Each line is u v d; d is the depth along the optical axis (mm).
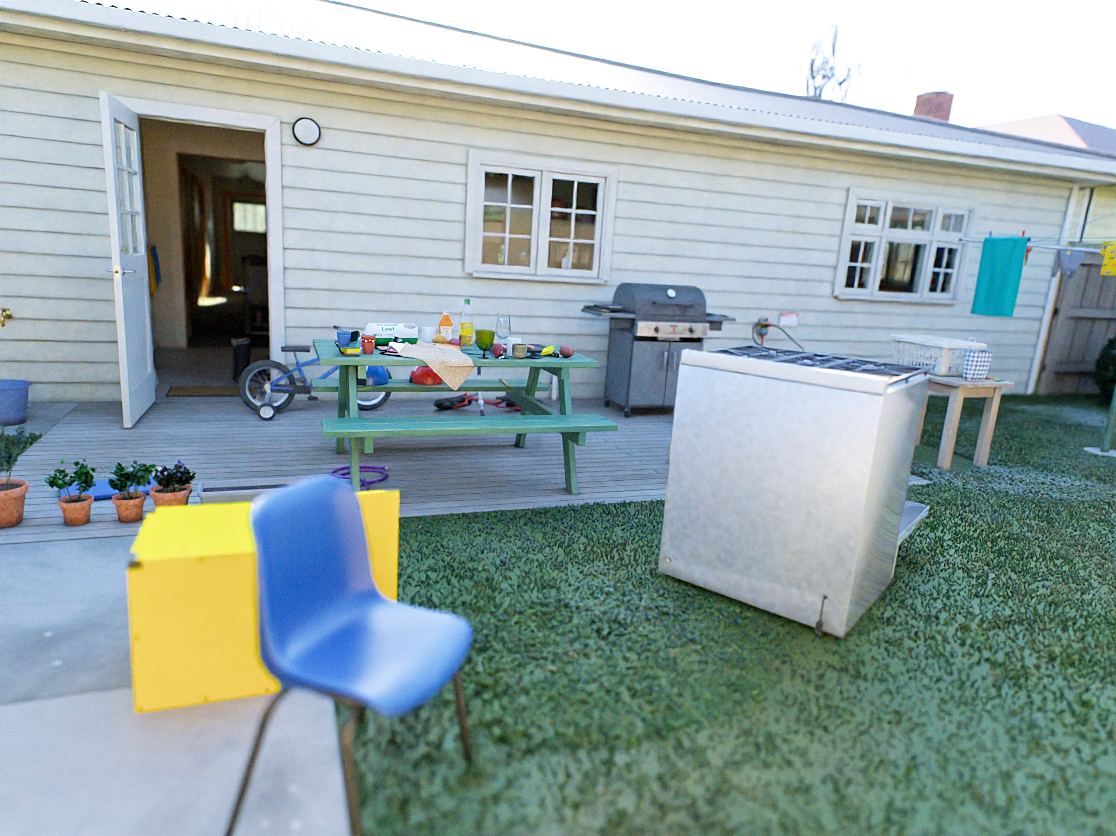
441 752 1942
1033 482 4931
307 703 2109
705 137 6634
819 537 2651
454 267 6140
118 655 2290
